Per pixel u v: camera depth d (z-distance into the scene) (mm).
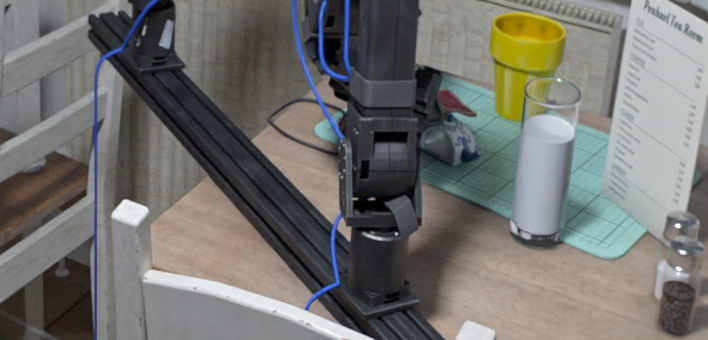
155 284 1204
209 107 1729
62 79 3041
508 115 1844
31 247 2215
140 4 1768
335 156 1721
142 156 2857
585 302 1473
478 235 1578
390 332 1335
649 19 1571
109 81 2271
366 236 1327
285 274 1469
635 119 1612
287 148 1729
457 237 1570
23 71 2034
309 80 1405
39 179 2342
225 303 1171
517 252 1552
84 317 2972
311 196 1625
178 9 2693
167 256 1480
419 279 1484
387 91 1300
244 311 1165
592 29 2311
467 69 2435
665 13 1546
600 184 1707
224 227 1544
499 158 1747
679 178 1552
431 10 2434
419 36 2460
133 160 2865
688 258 1394
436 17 2433
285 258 1486
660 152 1577
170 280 1198
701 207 1683
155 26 1784
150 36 1789
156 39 1791
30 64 2044
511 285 1490
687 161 1537
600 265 1543
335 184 1656
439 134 1759
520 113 1836
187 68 2727
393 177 1322
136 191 2887
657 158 1583
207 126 1678
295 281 1459
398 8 1280
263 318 1158
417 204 1333
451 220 1604
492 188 1674
